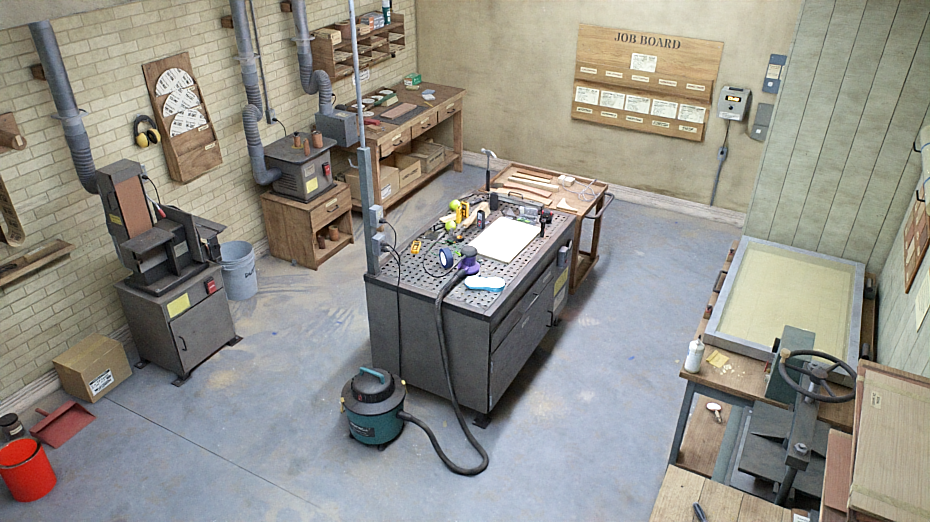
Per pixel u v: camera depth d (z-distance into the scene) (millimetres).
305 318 4824
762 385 3066
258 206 5369
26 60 3534
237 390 4190
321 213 5182
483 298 3586
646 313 4924
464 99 6809
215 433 3887
